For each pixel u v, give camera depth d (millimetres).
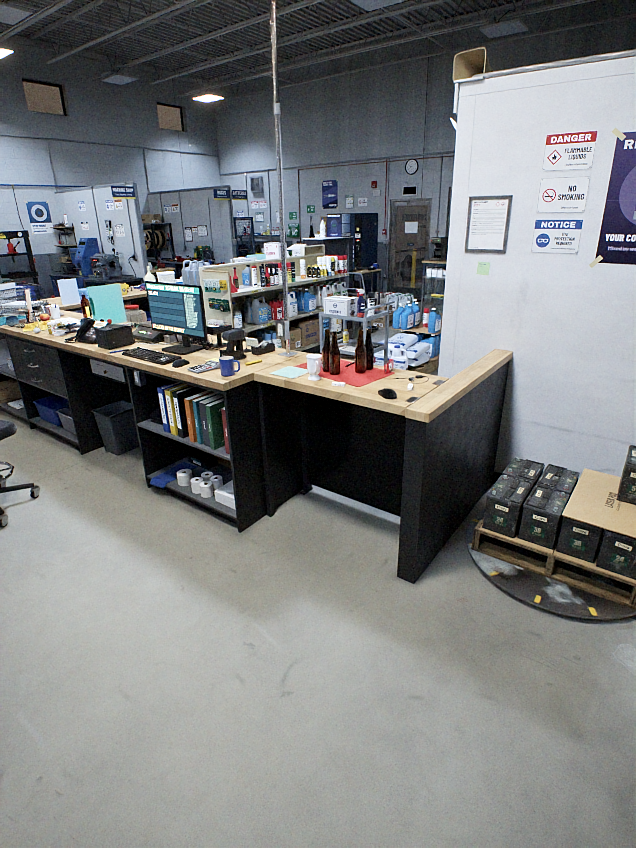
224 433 2700
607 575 2211
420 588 2419
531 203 2632
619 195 2380
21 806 1513
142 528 2937
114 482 3462
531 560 2497
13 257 9215
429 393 2279
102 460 3786
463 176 2795
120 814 1495
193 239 11100
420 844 1409
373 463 2884
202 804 1522
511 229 2737
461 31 8591
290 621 2237
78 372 3704
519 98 2496
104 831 1450
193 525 2958
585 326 2676
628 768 1587
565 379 2833
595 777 1566
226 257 10665
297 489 3271
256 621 2240
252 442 2784
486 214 2785
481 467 3012
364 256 10655
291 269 5802
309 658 2044
